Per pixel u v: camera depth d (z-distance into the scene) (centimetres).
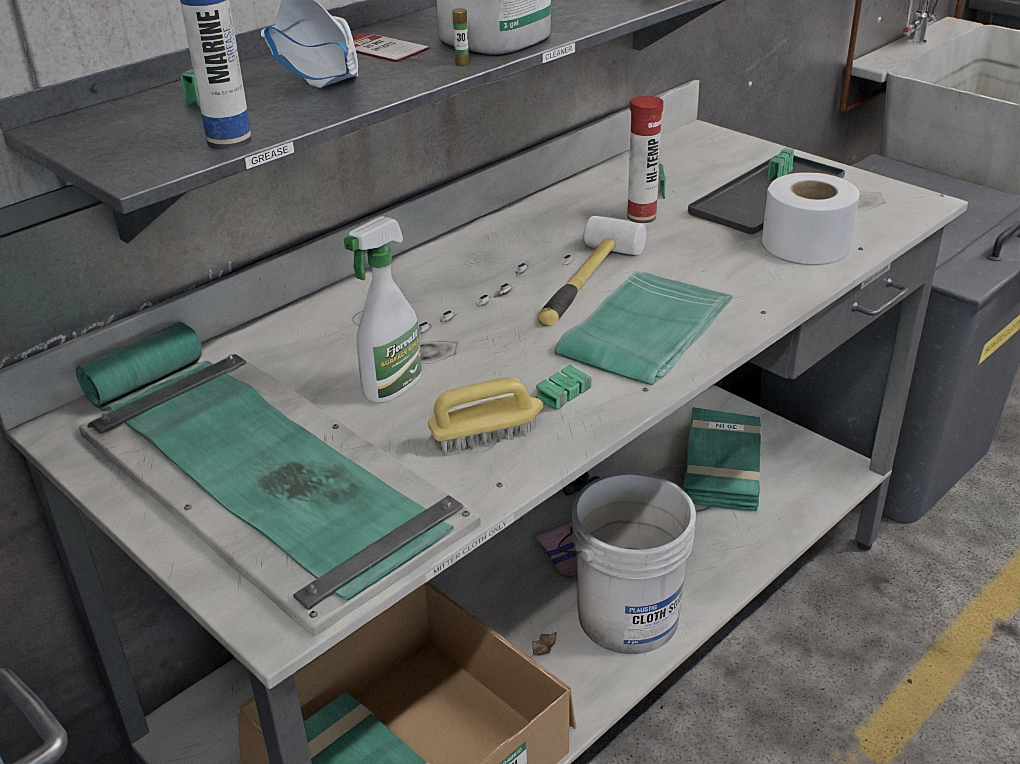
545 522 238.2
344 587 127.0
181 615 198.2
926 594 250.2
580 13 179.0
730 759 215.2
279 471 145.0
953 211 208.6
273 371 168.7
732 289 186.1
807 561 259.9
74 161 133.2
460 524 136.3
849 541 265.2
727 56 252.2
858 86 302.3
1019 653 235.4
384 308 154.2
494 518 139.7
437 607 201.6
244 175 171.5
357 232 147.0
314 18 150.6
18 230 149.4
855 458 253.8
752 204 212.1
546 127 217.4
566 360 169.3
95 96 148.7
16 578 170.3
